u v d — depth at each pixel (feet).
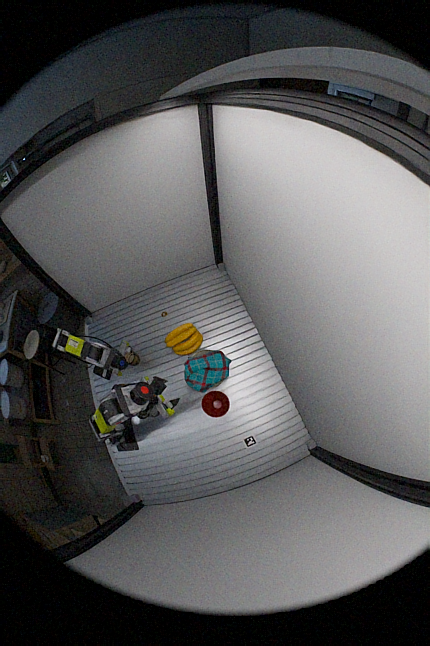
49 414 4.101
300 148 0.778
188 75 1.603
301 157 0.814
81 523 1.709
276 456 2.268
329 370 1.431
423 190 0.341
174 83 1.702
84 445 4.225
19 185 0.862
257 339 3.152
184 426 2.498
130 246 2.652
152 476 2.050
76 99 1.156
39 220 1.429
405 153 0.265
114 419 1.255
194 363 2.628
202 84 0.390
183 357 3.012
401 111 0.659
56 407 4.727
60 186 1.309
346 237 0.826
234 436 2.446
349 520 0.578
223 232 2.930
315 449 2.169
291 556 0.421
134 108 0.976
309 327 1.542
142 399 1.451
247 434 2.451
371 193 0.567
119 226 2.271
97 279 2.819
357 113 0.317
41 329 5.067
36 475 2.336
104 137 1.160
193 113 1.361
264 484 1.878
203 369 2.647
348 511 0.691
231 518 1.208
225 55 1.480
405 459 0.629
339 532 0.498
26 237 1.440
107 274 2.855
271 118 0.796
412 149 0.234
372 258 0.722
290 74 0.171
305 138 0.701
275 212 1.348
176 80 1.646
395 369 0.745
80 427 4.537
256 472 2.151
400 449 0.692
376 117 0.258
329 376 1.456
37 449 3.153
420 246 0.459
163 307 3.439
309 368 1.793
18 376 3.380
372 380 0.943
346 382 1.230
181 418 2.556
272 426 2.502
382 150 0.397
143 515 1.383
